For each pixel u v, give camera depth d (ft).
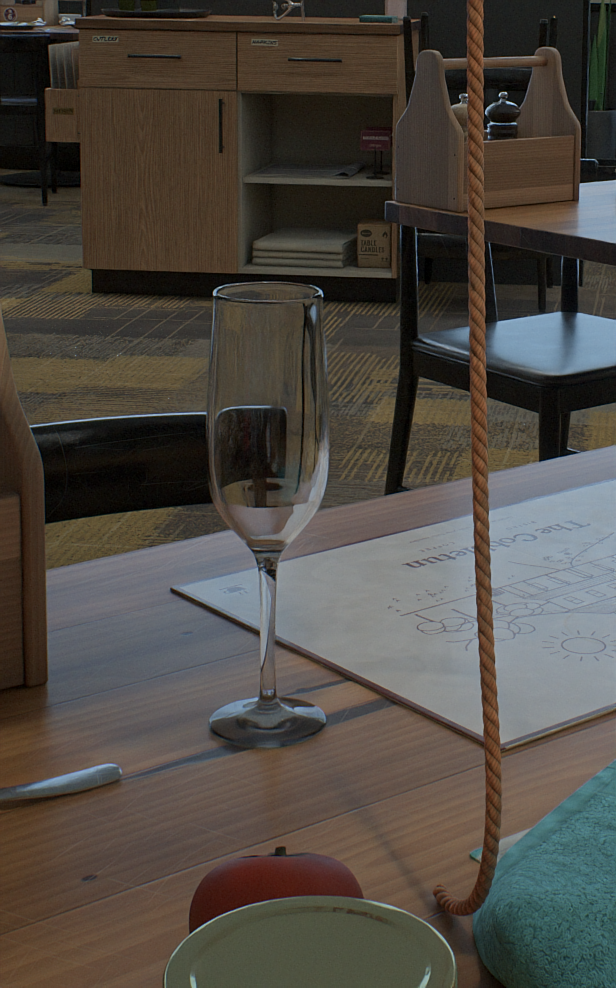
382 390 15.851
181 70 19.466
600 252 8.243
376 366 16.771
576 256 8.365
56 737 2.943
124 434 4.878
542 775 2.836
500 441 14.249
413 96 9.229
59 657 3.276
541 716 3.040
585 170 11.360
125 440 4.879
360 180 19.593
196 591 3.606
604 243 8.219
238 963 1.510
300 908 1.595
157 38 19.442
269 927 1.567
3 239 23.722
